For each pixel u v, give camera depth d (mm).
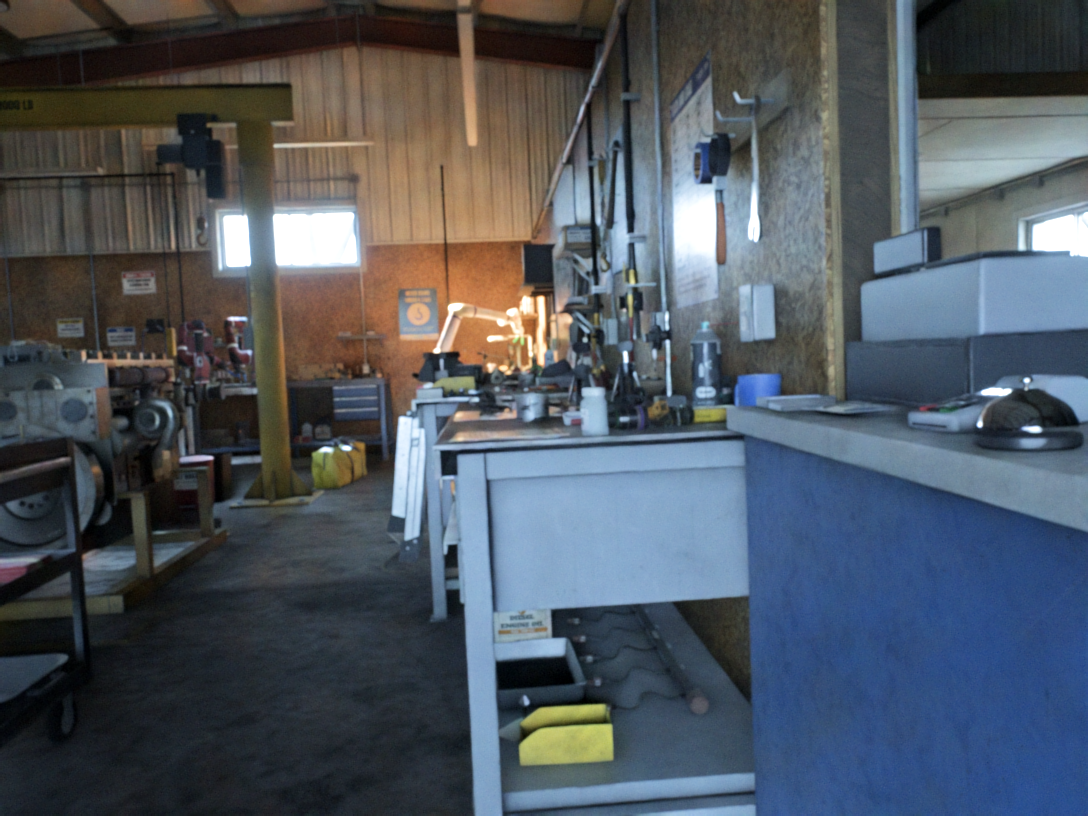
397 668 2940
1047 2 7135
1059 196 7077
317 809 2025
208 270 9799
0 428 3807
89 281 9702
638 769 1701
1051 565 663
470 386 3784
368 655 3085
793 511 1227
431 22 9685
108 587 4215
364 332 9961
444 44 9776
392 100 9868
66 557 2439
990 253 1053
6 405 3796
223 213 9845
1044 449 709
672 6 2526
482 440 1565
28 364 3930
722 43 2042
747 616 2066
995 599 740
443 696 2676
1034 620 687
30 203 9620
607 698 2059
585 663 2300
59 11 8784
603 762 1737
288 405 9960
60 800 2122
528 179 10027
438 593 3459
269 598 3911
